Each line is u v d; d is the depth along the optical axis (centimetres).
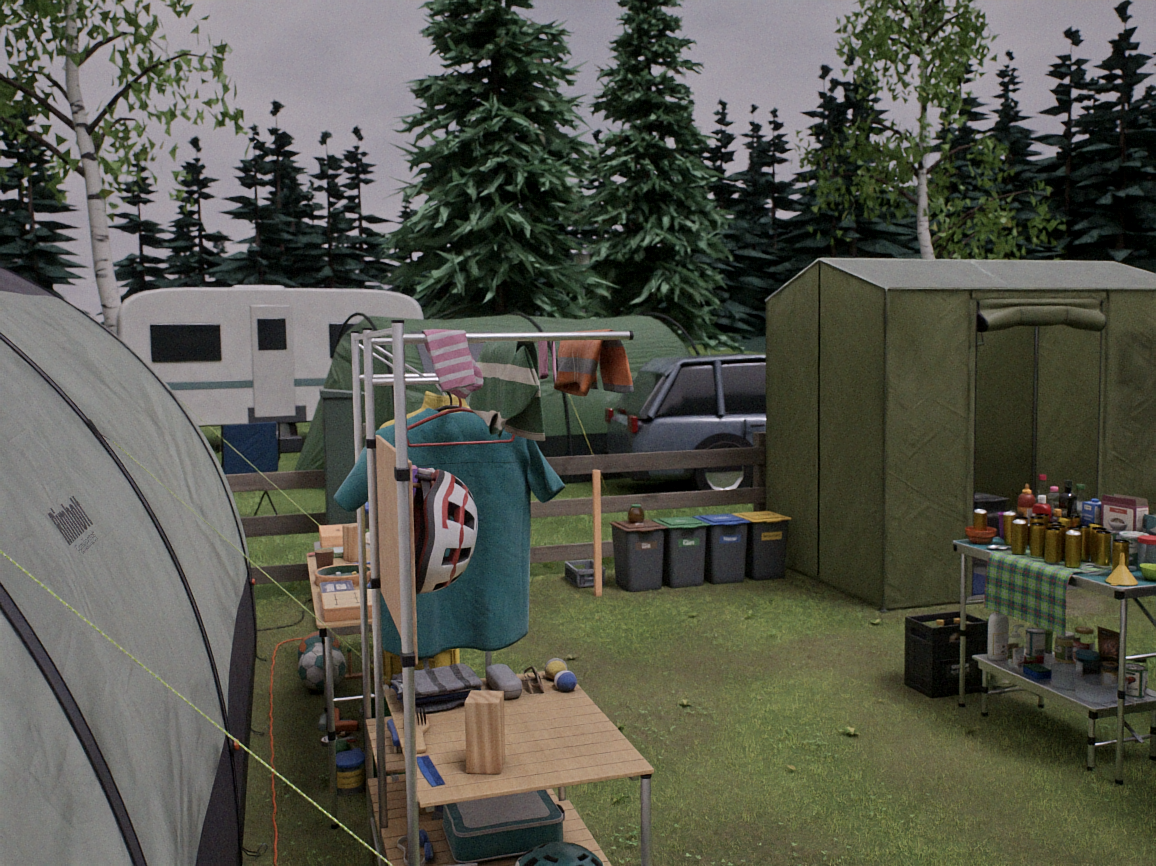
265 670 491.5
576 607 600.7
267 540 823.9
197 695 262.5
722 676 471.7
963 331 581.7
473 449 273.3
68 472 239.9
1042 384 768.4
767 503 712.6
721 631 543.4
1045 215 1916.6
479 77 1970.2
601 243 2721.9
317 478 634.9
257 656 503.5
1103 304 609.2
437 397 282.3
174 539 305.7
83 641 180.6
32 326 345.3
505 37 1905.7
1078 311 598.7
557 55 2012.3
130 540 254.2
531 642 531.0
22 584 163.8
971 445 588.6
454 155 1957.2
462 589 277.4
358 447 283.3
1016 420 772.6
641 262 2883.6
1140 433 624.7
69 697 155.5
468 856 231.1
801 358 661.6
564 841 242.7
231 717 322.5
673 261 2753.7
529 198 1952.1
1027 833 317.2
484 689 249.9
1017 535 393.6
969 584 595.2
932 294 573.6
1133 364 617.8
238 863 292.4
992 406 764.1
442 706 236.6
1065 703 369.9
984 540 415.8
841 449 618.3
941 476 586.9
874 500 584.5
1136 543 371.2
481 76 1969.9
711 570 652.6
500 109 1872.1
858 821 327.0
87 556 213.0
